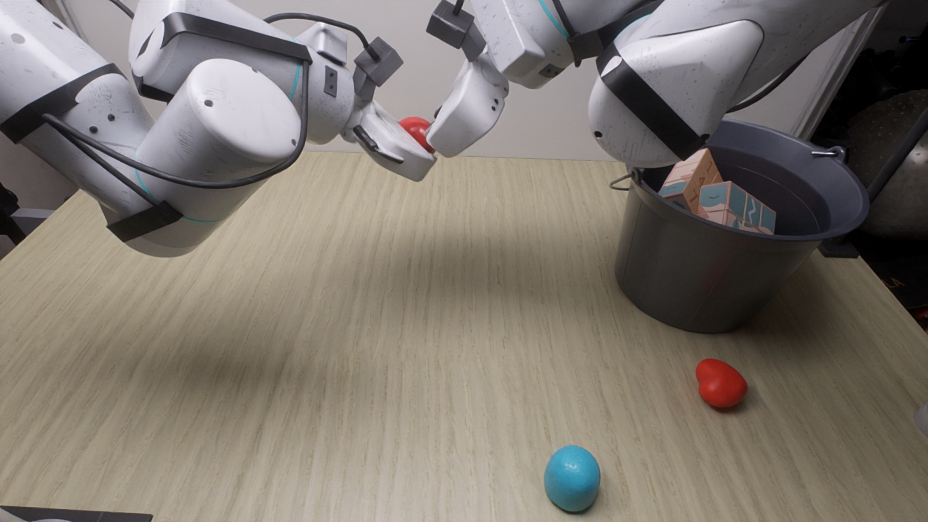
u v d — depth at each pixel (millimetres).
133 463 579
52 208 1732
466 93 498
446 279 815
